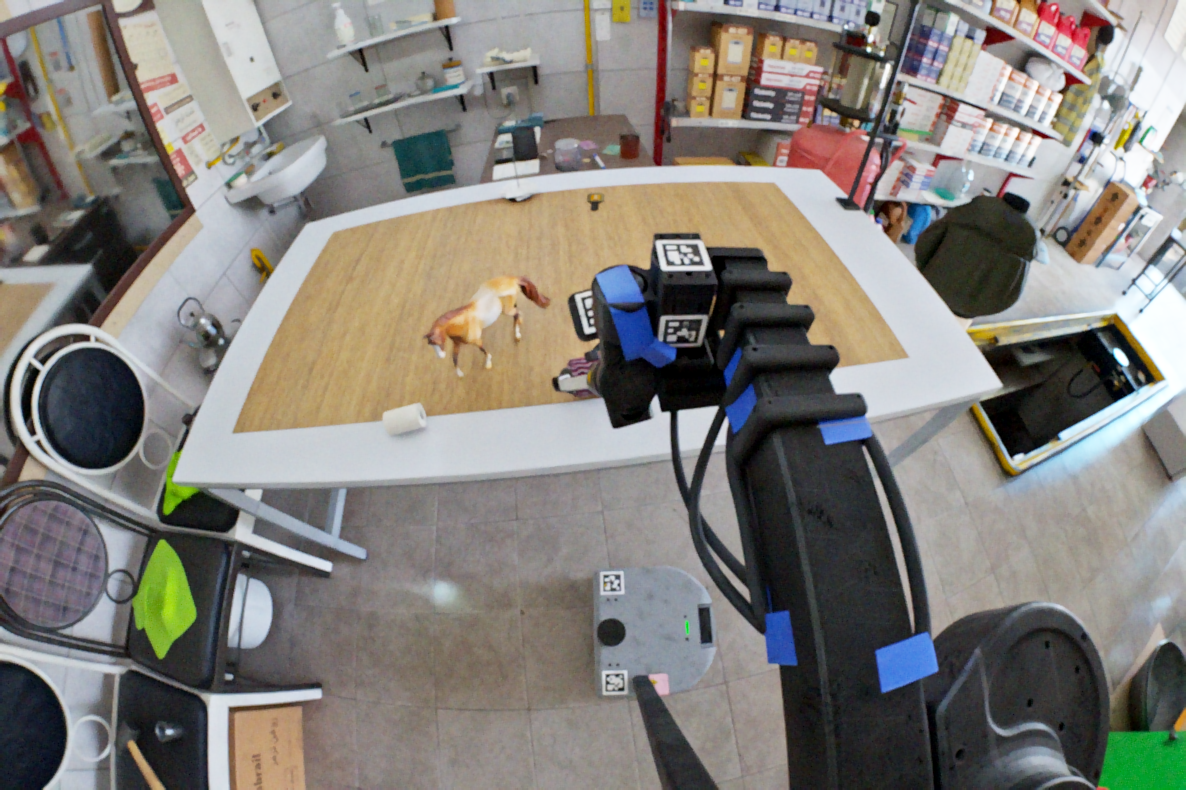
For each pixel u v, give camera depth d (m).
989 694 0.083
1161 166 1.781
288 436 0.552
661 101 1.615
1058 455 1.142
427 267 0.800
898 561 1.020
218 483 0.497
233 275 1.255
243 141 1.220
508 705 0.851
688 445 0.533
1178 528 0.718
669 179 1.005
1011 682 0.083
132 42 0.509
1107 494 0.969
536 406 0.579
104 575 0.465
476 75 1.427
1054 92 1.207
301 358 0.657
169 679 0.460
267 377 0.631
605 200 0.934
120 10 0.395
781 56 1.337
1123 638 0.580
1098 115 1.218
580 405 0.578
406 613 1.002
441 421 0.567
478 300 0.545
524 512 1.209
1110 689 0.488
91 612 0.389
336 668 0.871
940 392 0.561
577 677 0.904
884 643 0.104
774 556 0.154
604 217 0.884
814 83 1.379
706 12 1.284
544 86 1.522
